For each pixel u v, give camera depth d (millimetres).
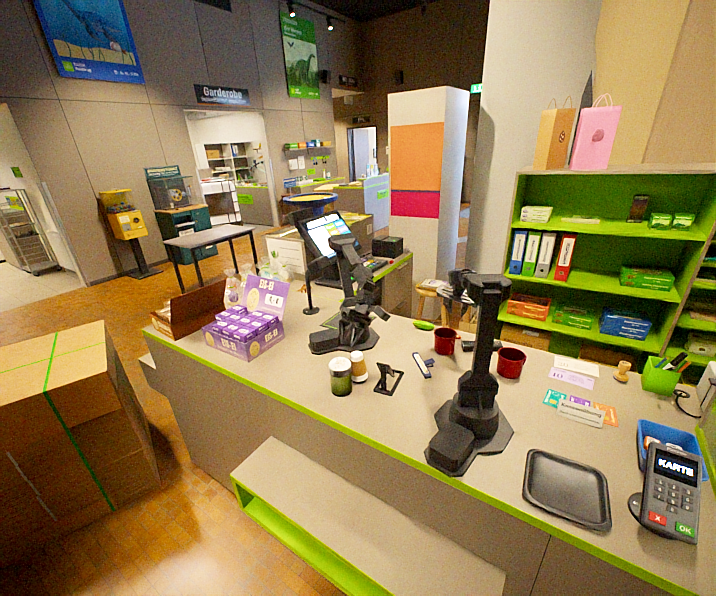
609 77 2272
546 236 2205
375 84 9441
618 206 2202
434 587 837
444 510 899
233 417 1444
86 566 1583
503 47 2476
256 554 1586
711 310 2052
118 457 1748
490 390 899
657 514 663
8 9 3863
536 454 869
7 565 1603
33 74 4133
